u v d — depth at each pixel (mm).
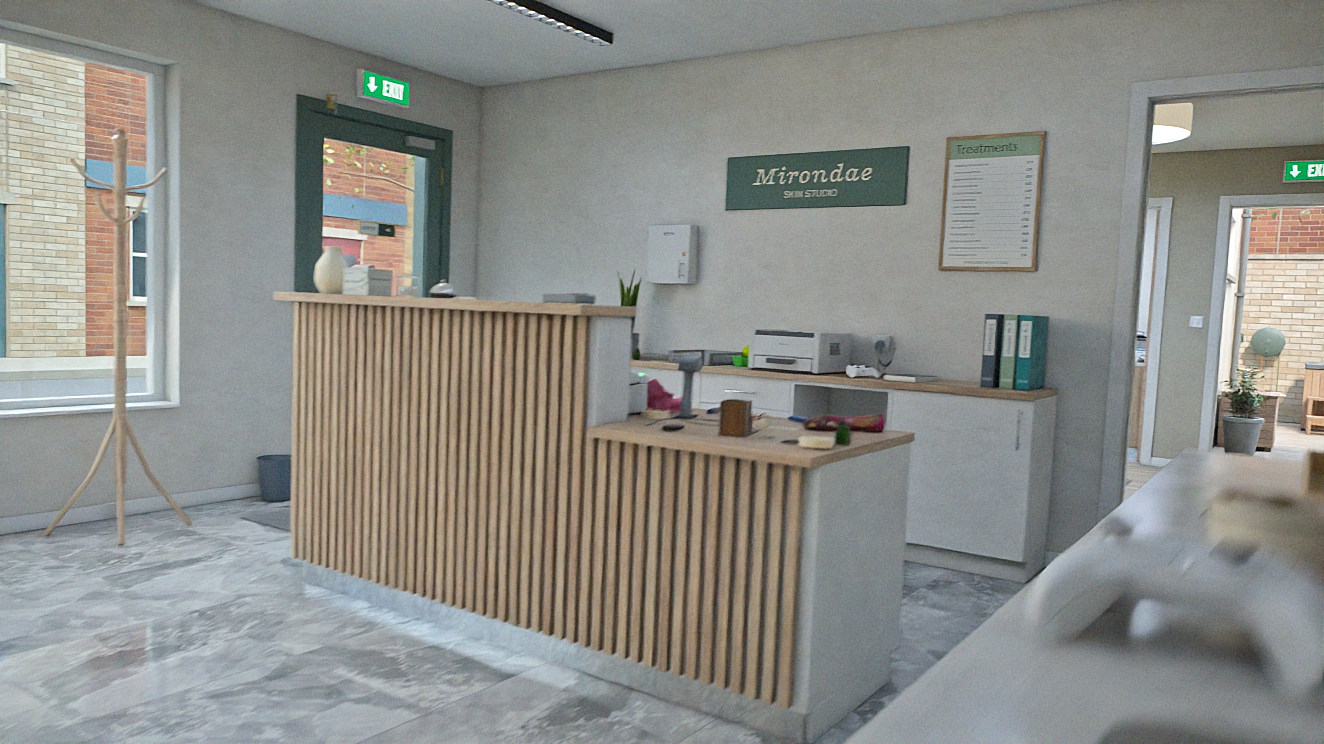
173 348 4641
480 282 6185
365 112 5377
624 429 2621
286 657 2809
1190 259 7290
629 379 2946
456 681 2685
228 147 4740
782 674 2352
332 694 2562
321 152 5179
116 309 4061
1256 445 8719
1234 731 423
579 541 2724
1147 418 7489
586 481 2687
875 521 2631
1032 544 4004
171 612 3156
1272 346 11549
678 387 4822
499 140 6040
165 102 4596
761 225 4992
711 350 5145
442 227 5915
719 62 5099
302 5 4529
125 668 2678
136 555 3808
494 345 2898
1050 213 4173
